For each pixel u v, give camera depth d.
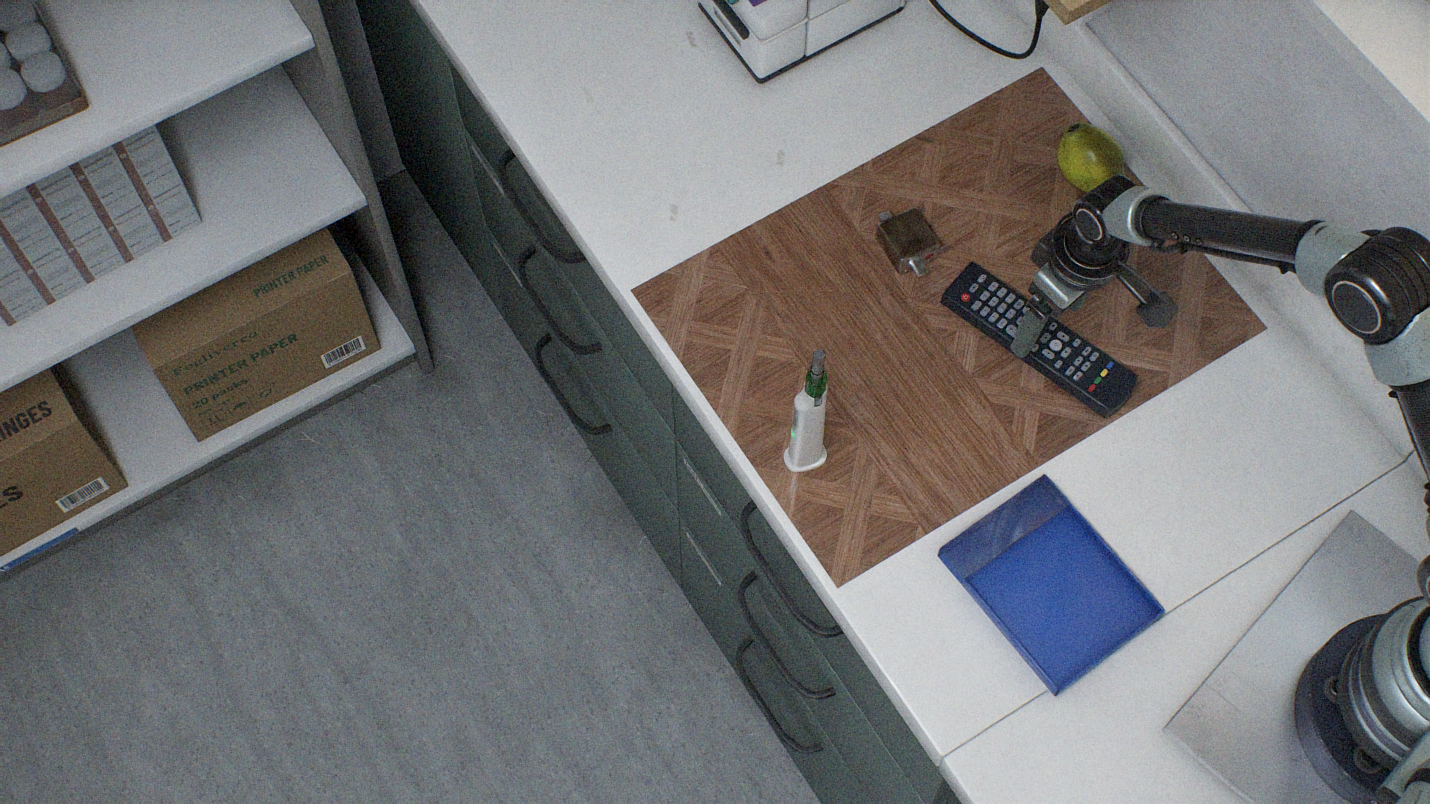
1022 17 1.953
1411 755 1.429
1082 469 1.727
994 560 1.678
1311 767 1.591
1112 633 1.647
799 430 1.650
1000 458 1.731
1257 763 1.592
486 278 2.639
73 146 1.963
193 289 2.289
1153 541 1.695
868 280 1.817
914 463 1.729
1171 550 1.691
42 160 1.956
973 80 1.924
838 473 1.725
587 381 2.334
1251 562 1.686
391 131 2.751
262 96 2.402
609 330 2.052
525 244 2.240
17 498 2.473
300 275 2.490
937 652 1.649
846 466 1.728
